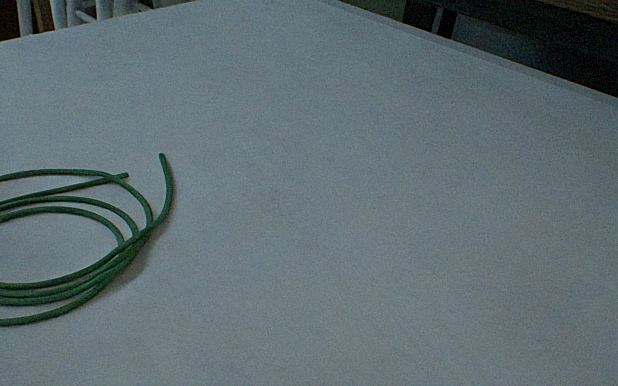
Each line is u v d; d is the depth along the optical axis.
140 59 0.679
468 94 0.667
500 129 0.609
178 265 0.419
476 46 2.240
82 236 0.436
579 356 0.380
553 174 0.548
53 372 0.343
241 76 0.663
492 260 0.447
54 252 0.421
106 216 0.456
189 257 0.427
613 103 0.682
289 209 0.479
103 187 0.485
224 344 0.367
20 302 0.377
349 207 0.487
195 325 0.378
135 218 0.457
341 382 0.351
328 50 0.737
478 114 0.631
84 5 2.121
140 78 0.642
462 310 0.404
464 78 0.700
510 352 0.378
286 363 0.359
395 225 0.472
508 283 0.429
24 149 0.520
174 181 0.498
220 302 0.395
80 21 1.957
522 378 0.363
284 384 0.348
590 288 0.431
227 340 0.370
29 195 0.463
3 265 0.408
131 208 0.466
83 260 0.417
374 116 0.612
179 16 0.792
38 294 0.384
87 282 0.390
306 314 0.392
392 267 0.433
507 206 0.503
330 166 0.533
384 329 0.386
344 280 0.419
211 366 0.354
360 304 0.402
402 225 0.473
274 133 0.571
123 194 0.479
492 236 0.470
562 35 1.327
